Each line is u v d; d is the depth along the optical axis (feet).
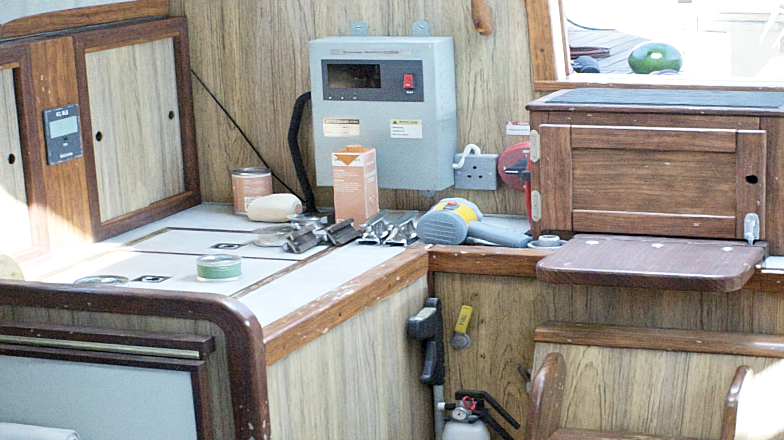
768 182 9.434
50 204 9.948
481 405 10.048
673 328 9.454
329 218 10.795
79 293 8.041
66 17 10.307
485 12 10.389
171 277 9.489
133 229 10.871
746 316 9.309
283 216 10.879
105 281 8.470
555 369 9.223
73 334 8.007
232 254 9.502
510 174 10.507
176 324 7.919
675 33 16.022
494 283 9.787
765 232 9.528
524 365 9.881
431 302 9.820
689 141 9.463
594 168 9.732
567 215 9.858
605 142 9.640
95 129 10.374
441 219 9.918
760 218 9.453
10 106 9.580
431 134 10.562
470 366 10.007
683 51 14.308
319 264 9.706
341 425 8.884
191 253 10.096
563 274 9.023
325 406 8.676
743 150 9.369
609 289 9.548
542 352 9.513
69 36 9.995
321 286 9.172
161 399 7.870
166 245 10.349
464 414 9.802
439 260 9.793
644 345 9.302
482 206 10.948
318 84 10.728
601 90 10.210
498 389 9.989
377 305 9.216
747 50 18.579
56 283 8.173
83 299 8.044
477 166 10.767
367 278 9.116
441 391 9.992
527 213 10.274
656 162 9.590
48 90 9.830
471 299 9.870
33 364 8.075
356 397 9.042
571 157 9.757
